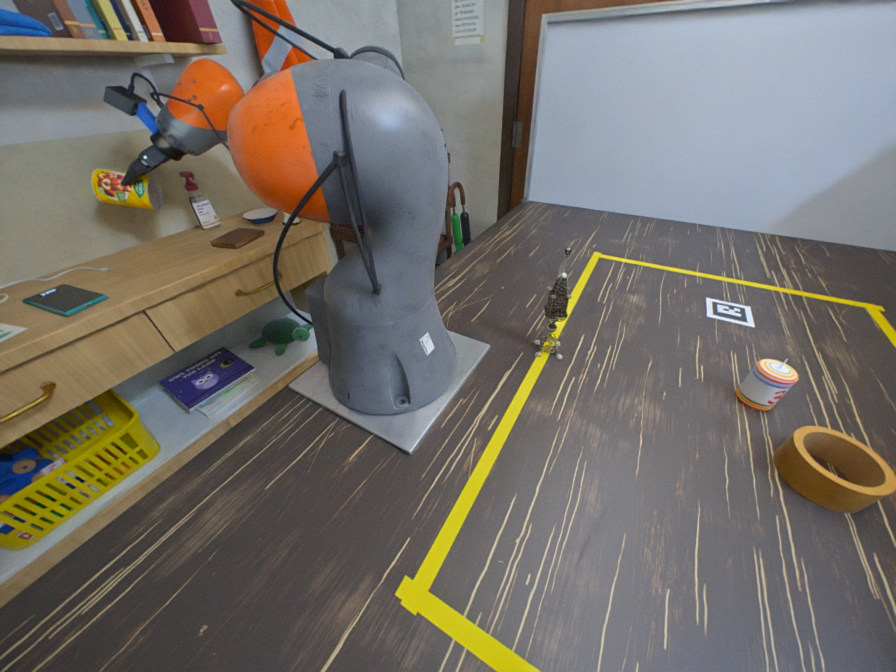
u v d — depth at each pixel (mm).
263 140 318
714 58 928
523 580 361
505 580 362
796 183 984
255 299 969
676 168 1105
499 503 426
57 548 744
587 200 1297
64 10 614
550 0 1204
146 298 730
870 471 415
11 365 591
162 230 994
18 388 620
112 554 390
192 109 702
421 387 527
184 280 783
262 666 313
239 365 1098
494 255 999
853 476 434
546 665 309
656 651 315
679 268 908
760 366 509
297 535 402
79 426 909
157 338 788
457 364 606
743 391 537
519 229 1158
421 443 498
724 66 927
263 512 424
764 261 929
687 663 308
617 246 1029
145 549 394
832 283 828
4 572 701
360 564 376
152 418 1012
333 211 371
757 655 311
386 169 342
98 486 808
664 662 309
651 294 808
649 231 1117
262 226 1043
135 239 947
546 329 709
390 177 348
